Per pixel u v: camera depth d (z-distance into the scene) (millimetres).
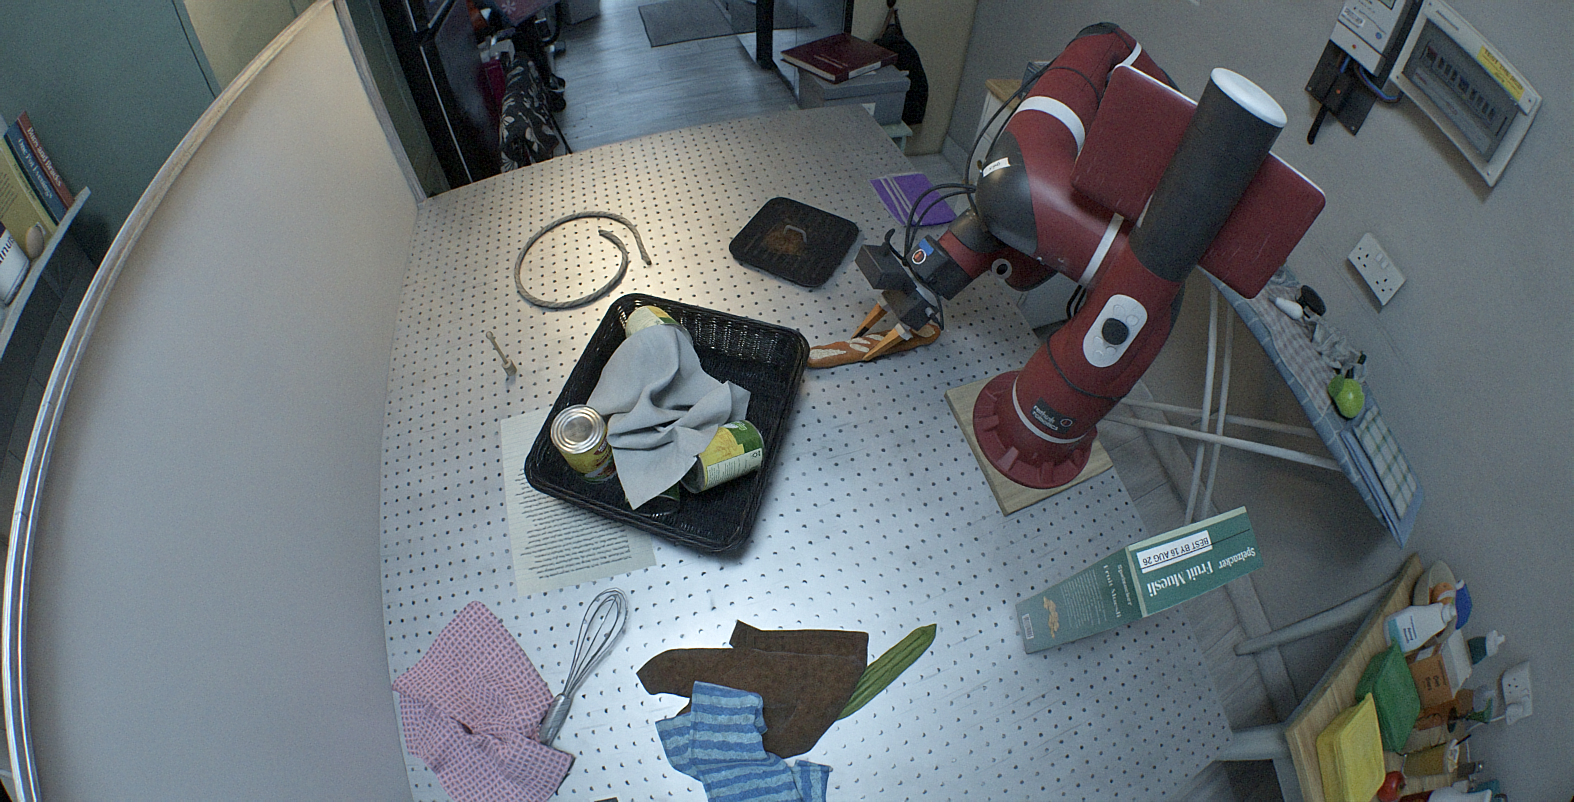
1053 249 610
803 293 988
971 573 723
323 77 655
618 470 715
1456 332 543
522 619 662
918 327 865
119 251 225
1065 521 765
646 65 2972
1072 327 638
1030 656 656
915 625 684
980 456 804
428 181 1437
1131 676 628
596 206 1113
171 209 314
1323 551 987
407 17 1142
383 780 454
